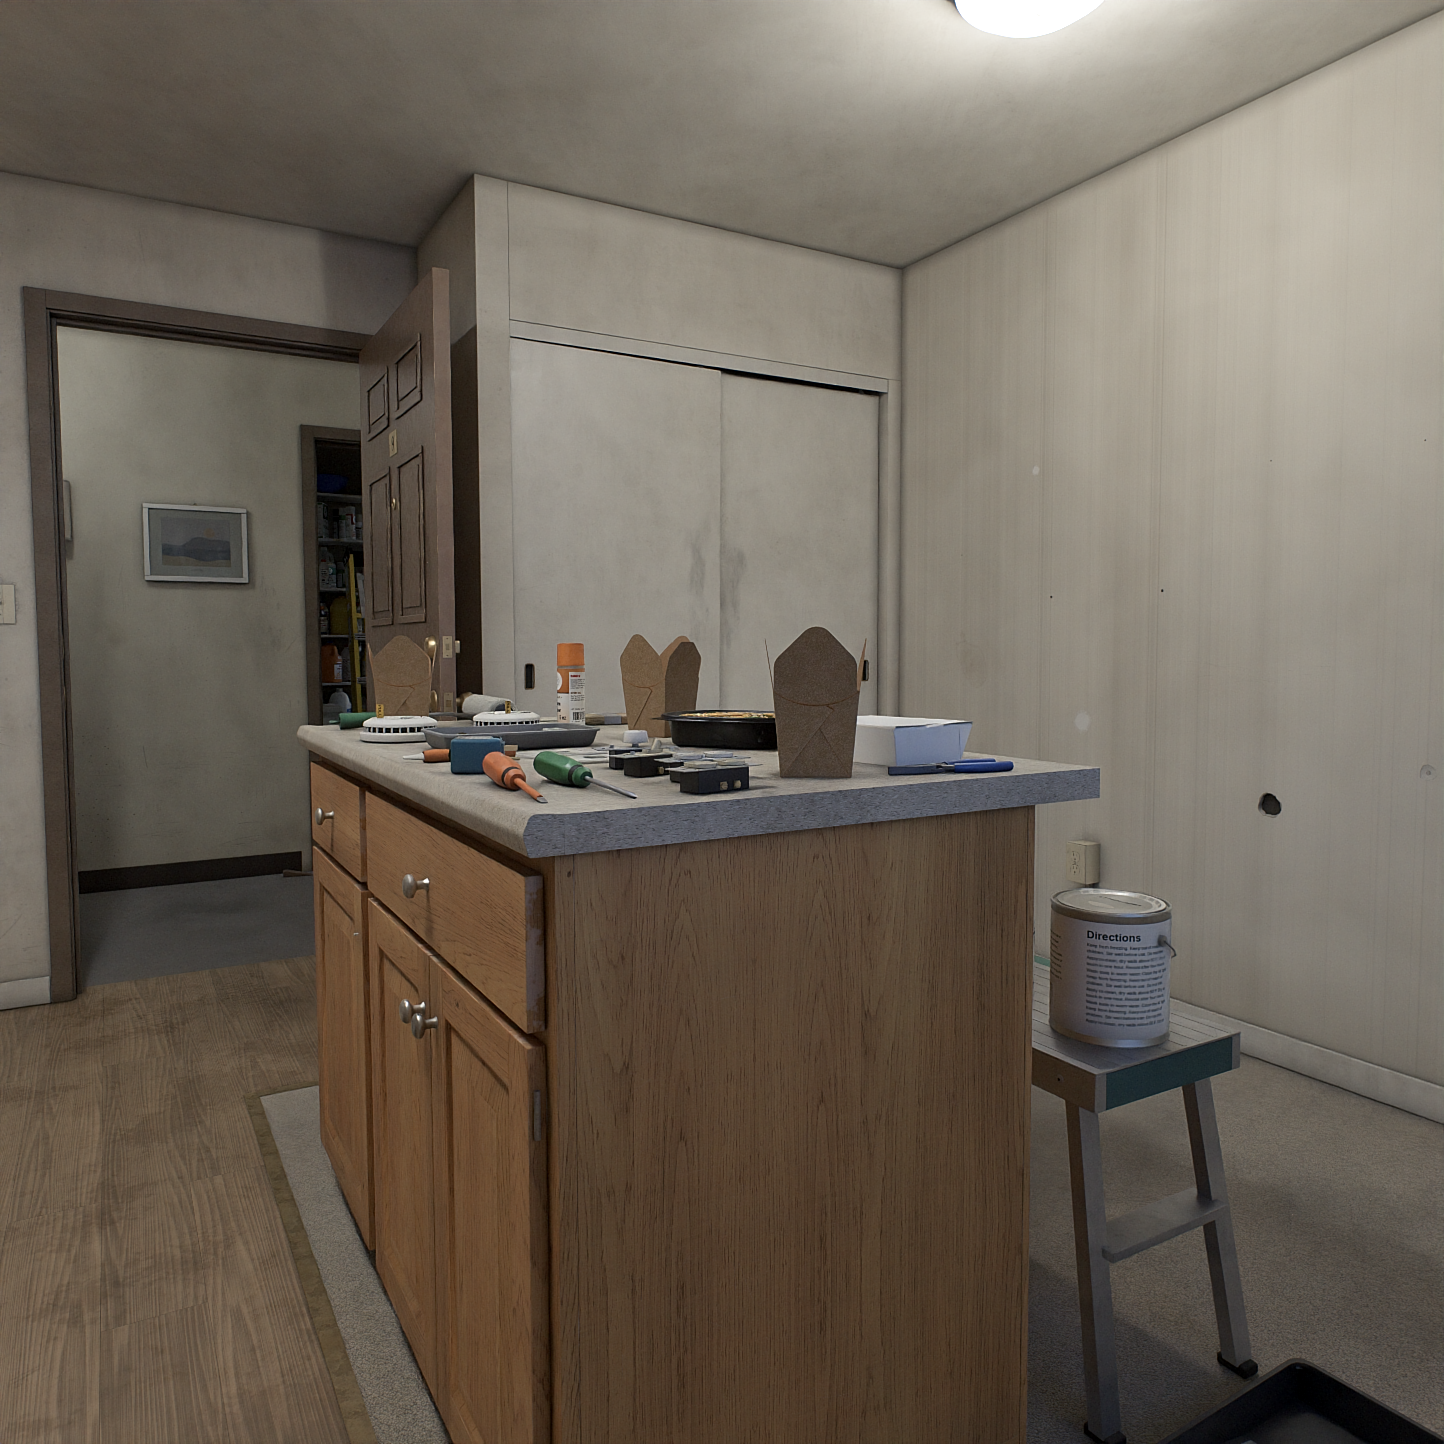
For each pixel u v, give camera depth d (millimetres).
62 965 3203
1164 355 2916
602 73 2535
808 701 1210
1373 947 2482
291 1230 1936
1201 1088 1572
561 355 3232
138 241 3221
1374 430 2443
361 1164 1726
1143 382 2978
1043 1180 2114
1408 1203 2022
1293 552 2618
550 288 3193
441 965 1269
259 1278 1793
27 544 3117
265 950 3750
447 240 3313
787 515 3721
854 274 3750
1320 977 2594
